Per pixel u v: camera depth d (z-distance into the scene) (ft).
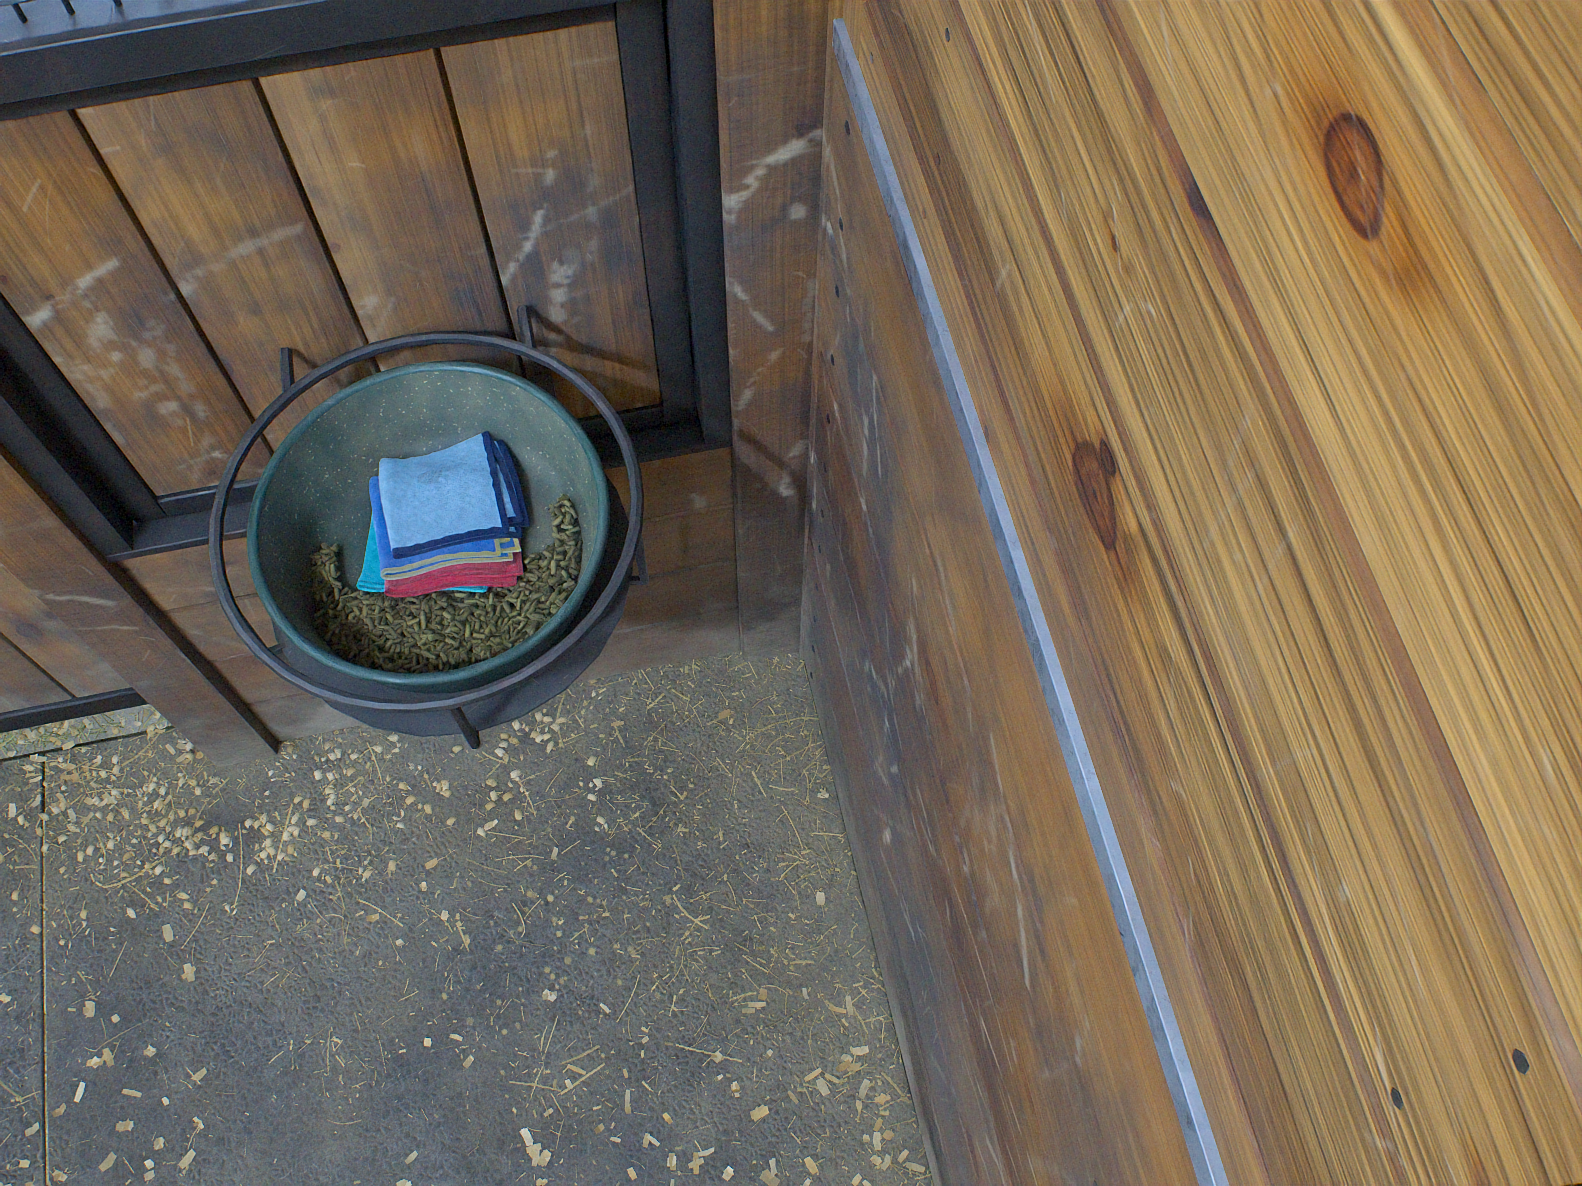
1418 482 1.316
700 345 4.513
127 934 6.203
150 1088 5.917
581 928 6.244
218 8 3.065
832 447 4.664
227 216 3.720
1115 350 2.025
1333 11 1.297
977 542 2.984
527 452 4.403
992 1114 4.134
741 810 6.489
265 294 4.019
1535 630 1.181
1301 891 1.748
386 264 4.023
